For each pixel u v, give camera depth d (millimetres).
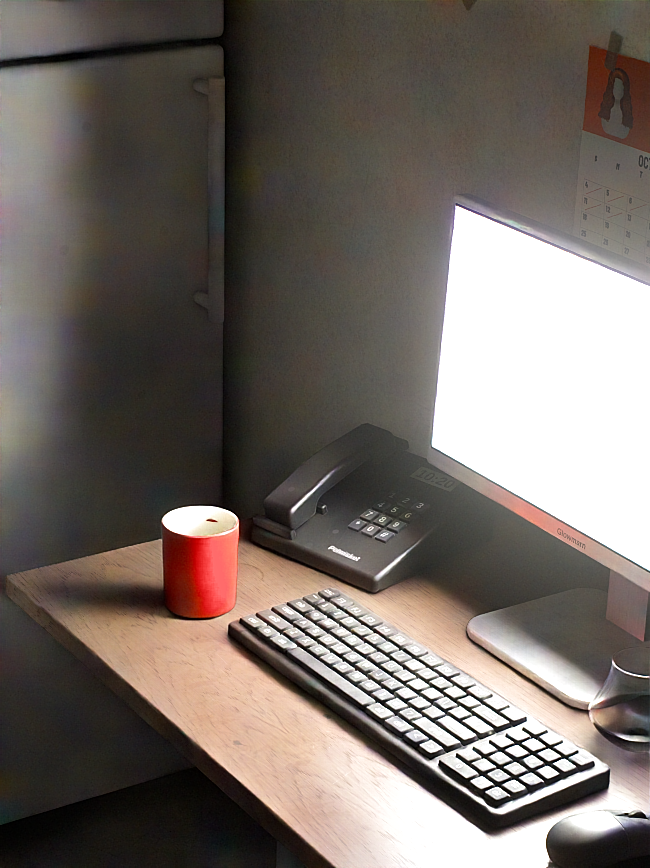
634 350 2025
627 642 2198
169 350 3054
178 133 2947
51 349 2951
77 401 3000
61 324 2946
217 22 2923
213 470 3164
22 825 3248
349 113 2764
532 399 2164
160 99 2915
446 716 2030
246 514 3200
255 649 2177
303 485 2411
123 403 3042
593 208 2374
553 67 2398
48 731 3157
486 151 2532
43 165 2853
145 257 2983
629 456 2049
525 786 1925
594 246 2076
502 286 2183
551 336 2126
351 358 2870
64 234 2903
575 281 2085
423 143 2637
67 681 3146
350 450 2447
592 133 2357
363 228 2786
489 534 2436
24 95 2805
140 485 3103
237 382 3148
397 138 2683
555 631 2217
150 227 2972
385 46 2668
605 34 2313
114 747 3232
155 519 3136
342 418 2918
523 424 2181
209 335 3082
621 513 2069
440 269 2656
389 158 2706
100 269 2951
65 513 3050
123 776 3259
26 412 2962
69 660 3136
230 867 3155
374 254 2776
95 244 2934
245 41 2950
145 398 3059
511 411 2195
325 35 2778
